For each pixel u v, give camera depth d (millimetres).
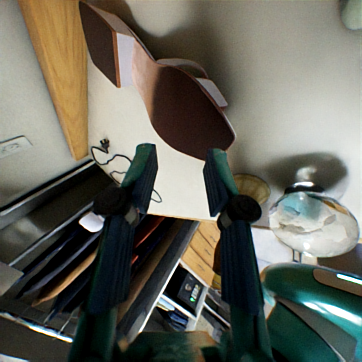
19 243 852
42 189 713
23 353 615
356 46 90
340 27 89
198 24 127
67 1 159
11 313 625
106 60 159
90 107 347
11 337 634
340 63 98
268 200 224
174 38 145
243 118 160
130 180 60
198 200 359
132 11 150
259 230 1683
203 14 121
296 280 322
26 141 348
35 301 631
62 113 314
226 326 1686
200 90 107
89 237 690
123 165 501
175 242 1188
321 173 153
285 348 296
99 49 157
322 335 274
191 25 130
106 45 145
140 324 929
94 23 139
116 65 155
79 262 692
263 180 202
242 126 167
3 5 149
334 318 269
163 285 1075
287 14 97
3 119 262
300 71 111
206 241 1474
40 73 234
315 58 103
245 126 165
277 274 371
